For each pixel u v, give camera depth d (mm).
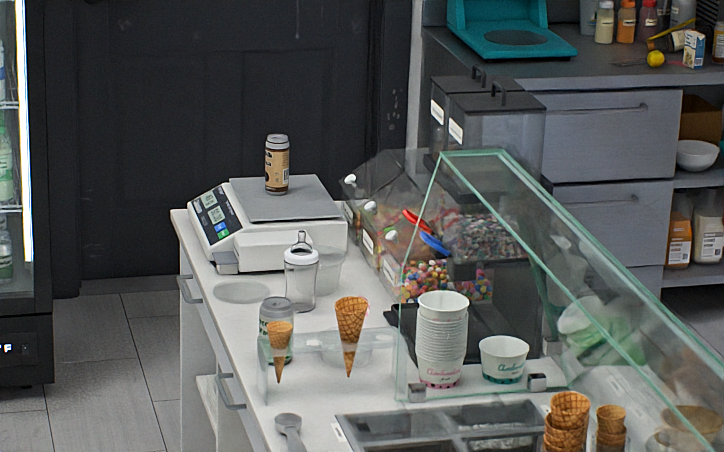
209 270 3660
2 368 4847
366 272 3682
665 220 5339
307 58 5687
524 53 5192
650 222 5328
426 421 3076
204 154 5720
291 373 3200
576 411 2609
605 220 5285
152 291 5731
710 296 5865
